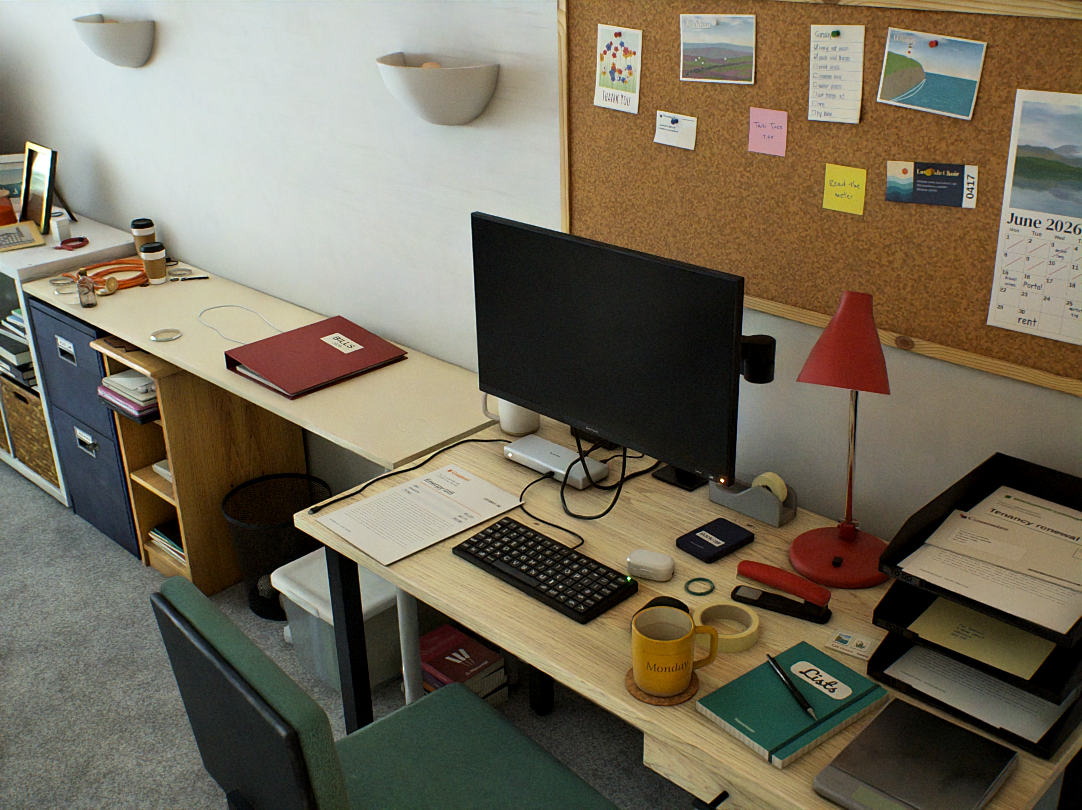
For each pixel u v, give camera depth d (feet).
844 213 6.003
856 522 6.160
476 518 6.601
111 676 9.297
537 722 8.671
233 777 5.195
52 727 8.753
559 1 6.871
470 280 8.318
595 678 5.297
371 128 8.570
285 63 9.068
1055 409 5.573
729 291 5.310
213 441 9.875
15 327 11.433
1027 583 4.876
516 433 7.559
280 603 10.041
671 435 5.848
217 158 10.213
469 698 6.504
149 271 10.529
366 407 8.046
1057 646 4.950
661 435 5.897
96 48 10.374
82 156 12.068
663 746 5.087
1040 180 5.250
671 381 5.734
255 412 10.102
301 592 8.780
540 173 7.495
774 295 6.470
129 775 8.264
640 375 5.869
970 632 5.051
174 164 10.777
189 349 9.117
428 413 7.932
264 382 8.442
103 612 10.112
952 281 5.703
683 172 6.647
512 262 6.277
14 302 11.992
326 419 7.884
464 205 8.111
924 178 5.635
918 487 6.243
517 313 6.377
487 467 7.194
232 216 10.340
